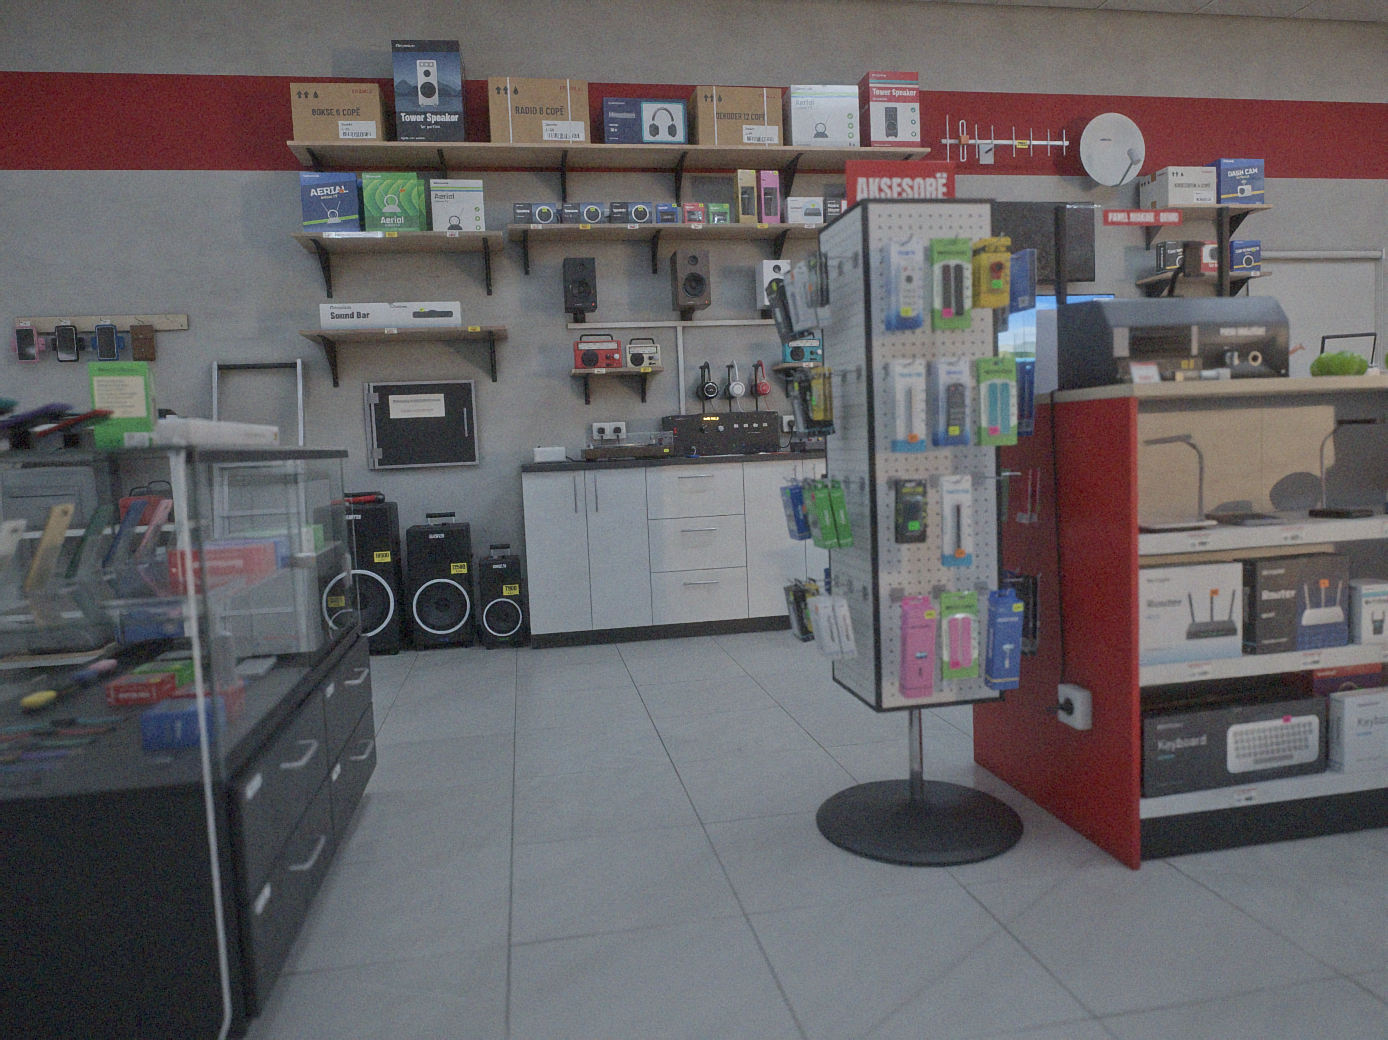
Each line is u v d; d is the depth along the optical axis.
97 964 1.358
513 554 4.782
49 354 4.347
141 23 4.320
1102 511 1.970
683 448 4.674
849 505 2.131
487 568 4.331
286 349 4.527
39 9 4.243
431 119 4.288
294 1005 1.586
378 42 4.505
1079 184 5.186
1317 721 2.036
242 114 4.422
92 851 1.347
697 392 4.833
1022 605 1.931
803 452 4.503
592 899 1.915
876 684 2.022
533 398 4.747
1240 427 2.292
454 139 4.307
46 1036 1.352
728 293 4.885
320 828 1.874
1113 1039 1.405
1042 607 2.223
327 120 4.207
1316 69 5.396
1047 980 1.564
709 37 4.779
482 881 2.016
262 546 1.873
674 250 4.821
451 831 2.292
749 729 3.001
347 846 2.228
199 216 4.419
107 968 1.361
